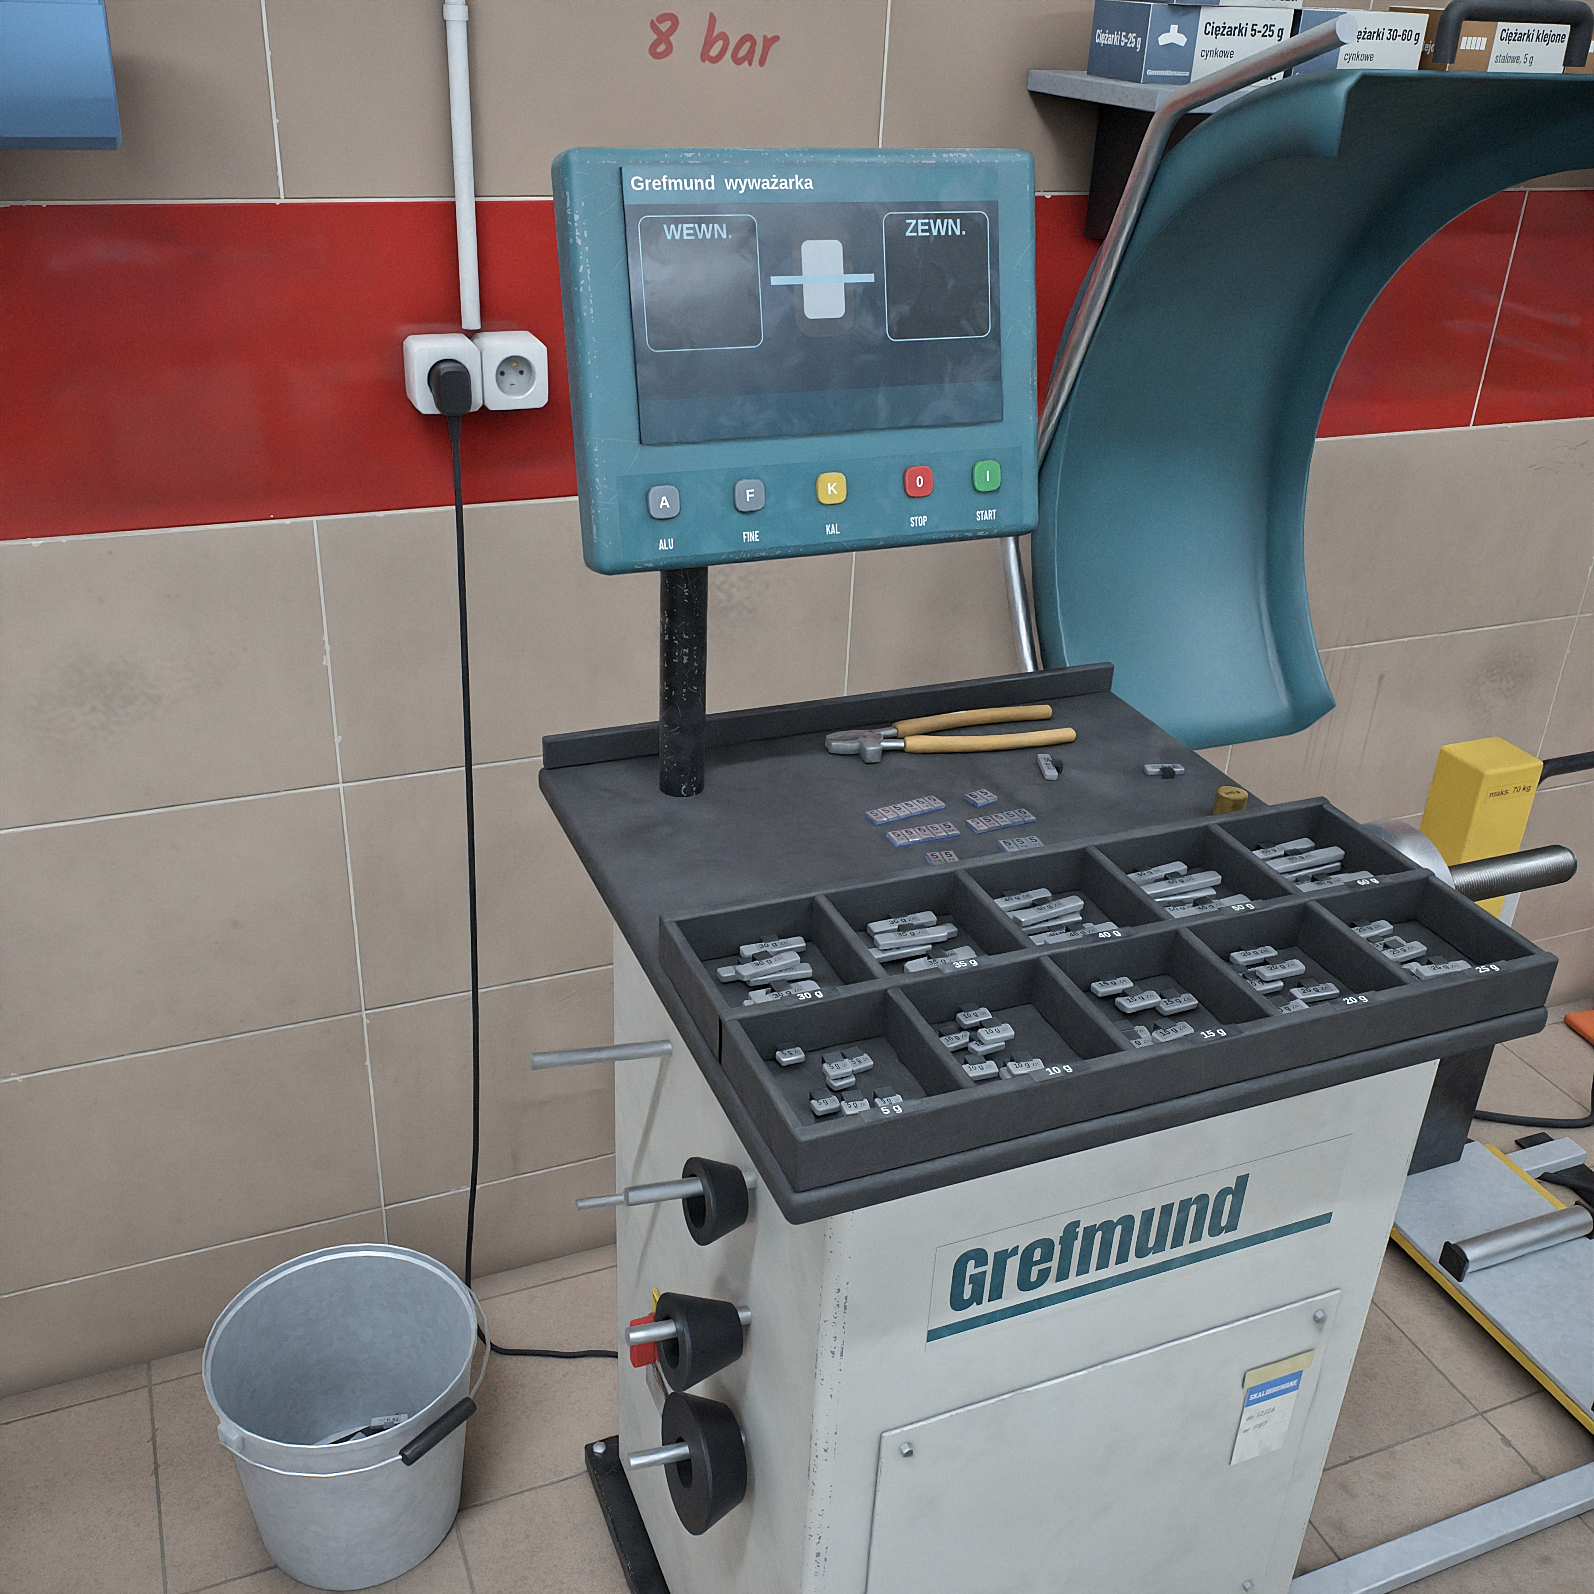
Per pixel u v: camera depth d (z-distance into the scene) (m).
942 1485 1.227
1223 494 1.892
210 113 1.404
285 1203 1.953
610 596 1.759
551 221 1.557
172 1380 1.956
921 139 1.664
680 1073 1.355
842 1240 1.068
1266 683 1.922
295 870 1.760
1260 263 1.707
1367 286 1.709
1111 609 1.859
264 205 1.453
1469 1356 2.082
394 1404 1.893
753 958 1.140
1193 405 1.821
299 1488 1.613
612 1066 2.055
